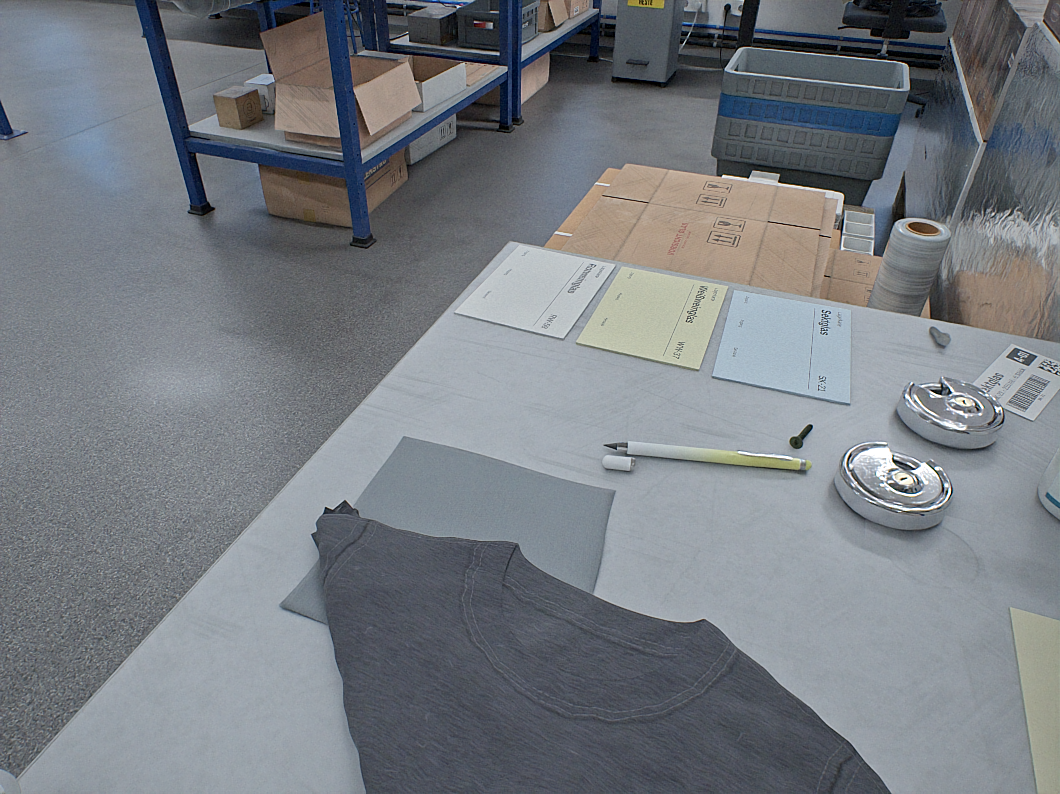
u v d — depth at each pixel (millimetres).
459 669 380
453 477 508
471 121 3766
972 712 379
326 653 401
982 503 496
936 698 385
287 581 438
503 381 596
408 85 2735
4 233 2703
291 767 353
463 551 454
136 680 387
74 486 1694
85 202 2926
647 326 660
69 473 1727
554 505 488
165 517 1623
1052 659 402
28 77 4289
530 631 411
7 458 1764
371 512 481
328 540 437
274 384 2007
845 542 467
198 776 349
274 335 2195
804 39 4375
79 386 1989
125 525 1603
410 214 2876
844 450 536
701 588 438
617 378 602
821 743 362
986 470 521
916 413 543
